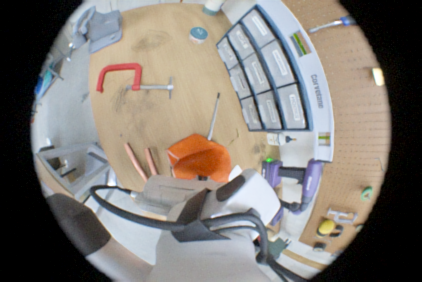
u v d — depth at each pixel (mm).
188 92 301
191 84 304
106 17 101
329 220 190
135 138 240
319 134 287
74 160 566
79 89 603
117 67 198
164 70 270
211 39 334
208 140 290
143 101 249
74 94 565
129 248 686
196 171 238
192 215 57
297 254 383
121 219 775
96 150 655
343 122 174
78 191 169
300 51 212
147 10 216
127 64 211
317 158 205
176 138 286
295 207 279
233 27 242
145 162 249
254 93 304
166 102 275
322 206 261
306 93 180
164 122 273
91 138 723
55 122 378
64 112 485
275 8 124
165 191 140
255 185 83
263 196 83
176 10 268
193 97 307
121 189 125
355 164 131
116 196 808
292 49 163
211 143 285
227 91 356
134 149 238
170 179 183
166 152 270
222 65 351
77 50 435
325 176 262
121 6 447
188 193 140
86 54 563
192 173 236
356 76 84
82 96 640
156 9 232
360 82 76
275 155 472
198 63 313
